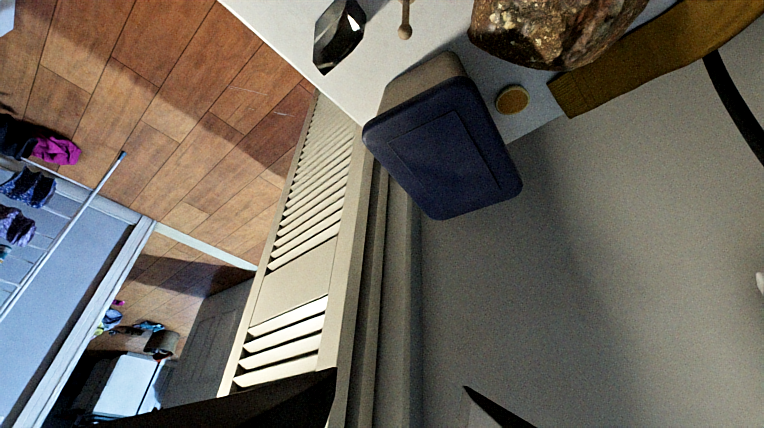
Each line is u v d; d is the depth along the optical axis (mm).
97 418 4531
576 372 401
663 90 498
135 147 1796
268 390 79
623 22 294
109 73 1464
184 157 1836
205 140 1734
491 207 611
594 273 440
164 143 1764
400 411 477
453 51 396
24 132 1561
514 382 442
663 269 392
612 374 377
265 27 385
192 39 1331
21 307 1709
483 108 335
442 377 514
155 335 4097
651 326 374
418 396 513
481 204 447
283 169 1871
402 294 584
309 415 88
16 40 1369
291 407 77
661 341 362
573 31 294
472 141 365
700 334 345
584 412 377
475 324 520
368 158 745
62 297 1835
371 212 705
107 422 53
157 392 5017
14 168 1880
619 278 418
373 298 586
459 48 393
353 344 550
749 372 310
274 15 375
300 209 851
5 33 1302
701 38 365
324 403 98
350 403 495
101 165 1917
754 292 333
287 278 718
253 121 1626
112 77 1479
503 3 297
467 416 97
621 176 478
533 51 320
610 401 367
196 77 1459
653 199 435
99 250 2034
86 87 1524
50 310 1782
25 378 1630
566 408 390
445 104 333
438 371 523
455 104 332
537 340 448
